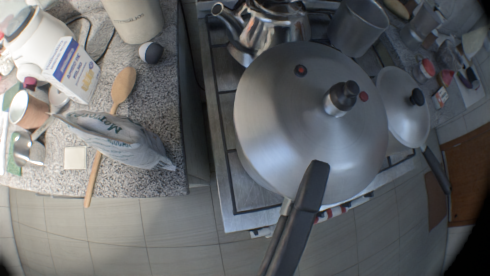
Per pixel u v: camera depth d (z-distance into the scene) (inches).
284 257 5.91
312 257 36.96
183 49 21.88
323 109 8.03
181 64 18.74
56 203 39.06
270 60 9.46
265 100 8.38
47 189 11.29
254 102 8.53
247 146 8.05
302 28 13.68
